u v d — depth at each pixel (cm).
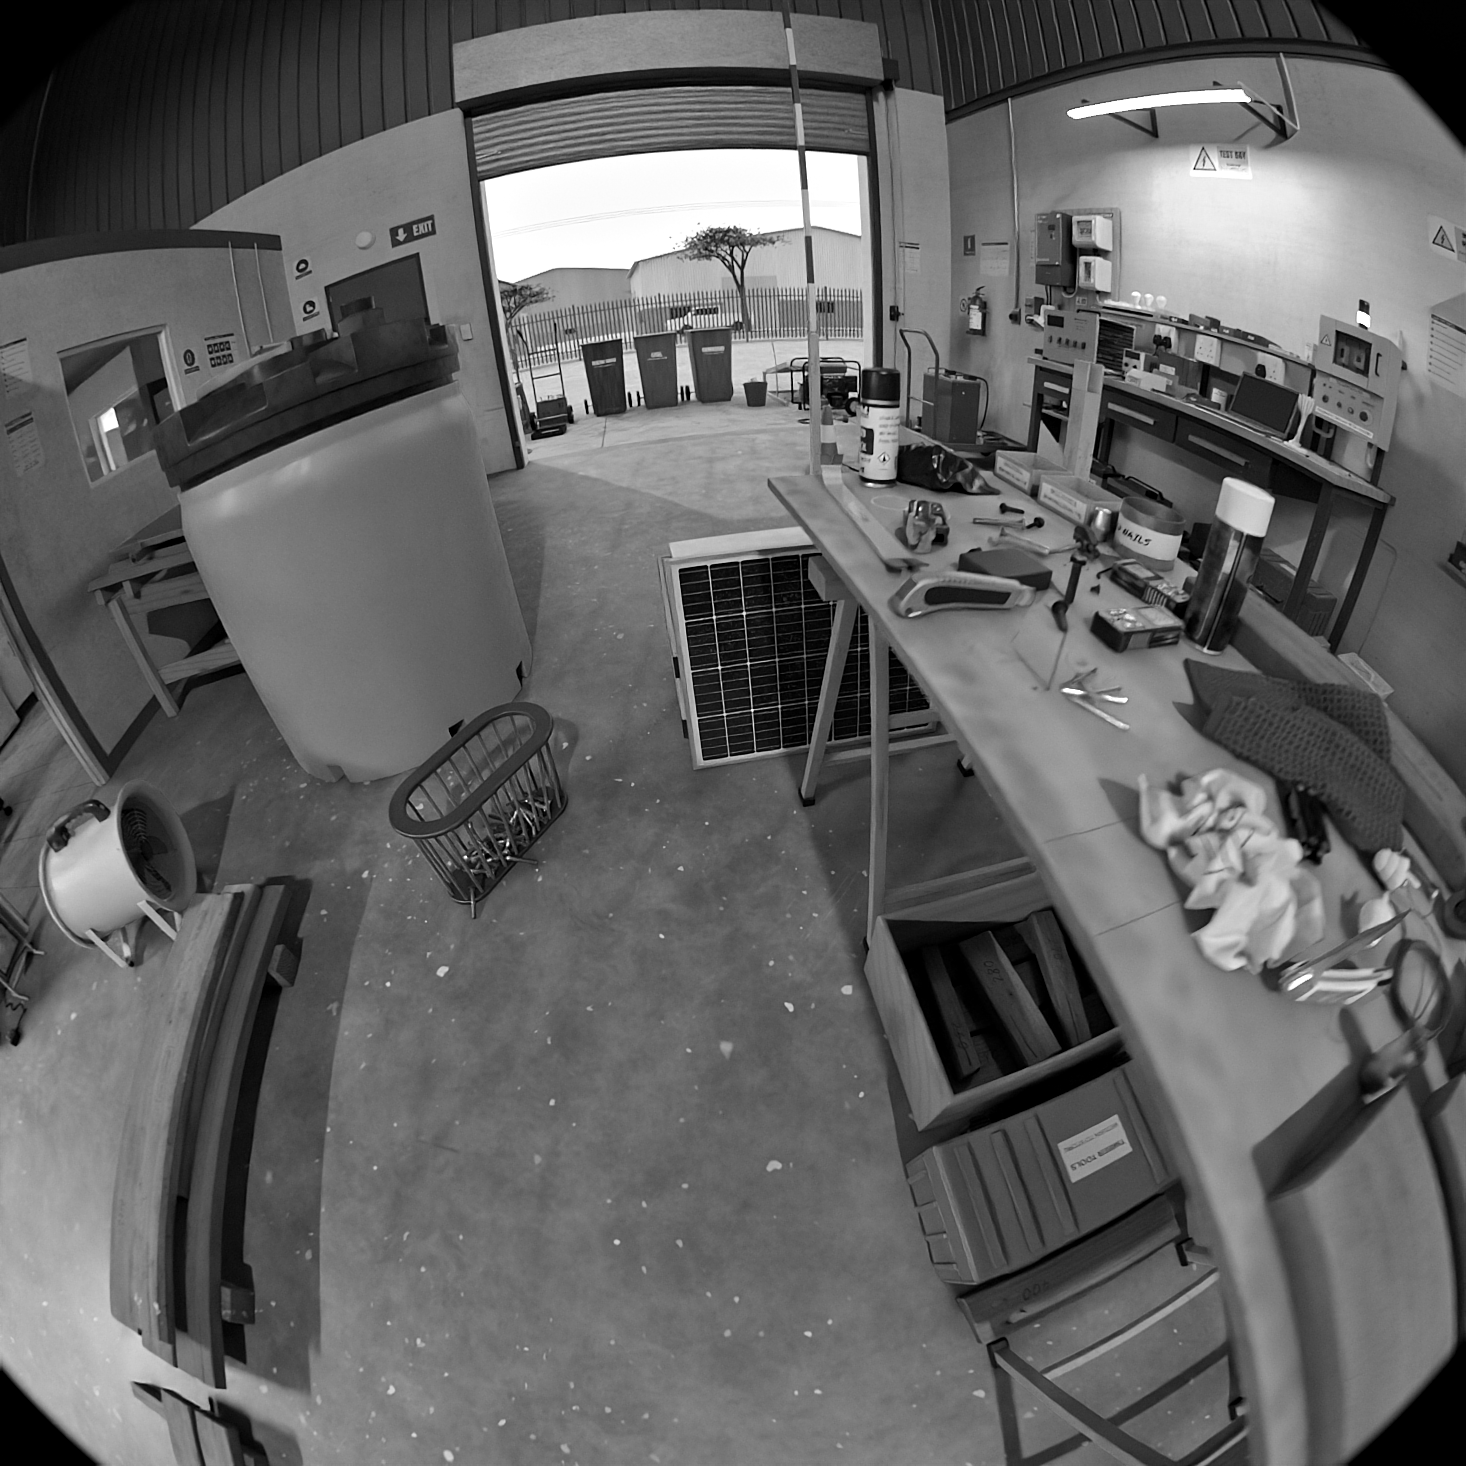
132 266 120.4
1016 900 99.4
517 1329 56.9
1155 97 82.0
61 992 89.9
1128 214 176.2
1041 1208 54.1
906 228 341.0
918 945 102.3
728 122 266.4
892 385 77.5
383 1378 44.3
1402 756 29.8
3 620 104.3
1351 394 95.8
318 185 232.3
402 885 127.5
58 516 128.0
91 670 160.4
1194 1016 23.5
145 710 198.6
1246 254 122.4
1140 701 44.3
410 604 136.0
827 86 246.2
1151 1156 54.6
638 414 586.0
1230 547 41.9
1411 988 18.4
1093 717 43.1
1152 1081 22.3
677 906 120.9
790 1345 55.6
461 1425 40.3
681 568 125.1
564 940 115.6
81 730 152.6
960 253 343.9
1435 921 20.8
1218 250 136.5
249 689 209.1
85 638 155.6
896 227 340.5
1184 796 34.8
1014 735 42.2
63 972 95.4
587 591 236.9
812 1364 52.6
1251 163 83.4
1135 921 28.9
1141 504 67.6
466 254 313.8
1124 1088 63.8
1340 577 145.4
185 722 195.9
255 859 134.4
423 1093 89.2
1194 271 158.2
